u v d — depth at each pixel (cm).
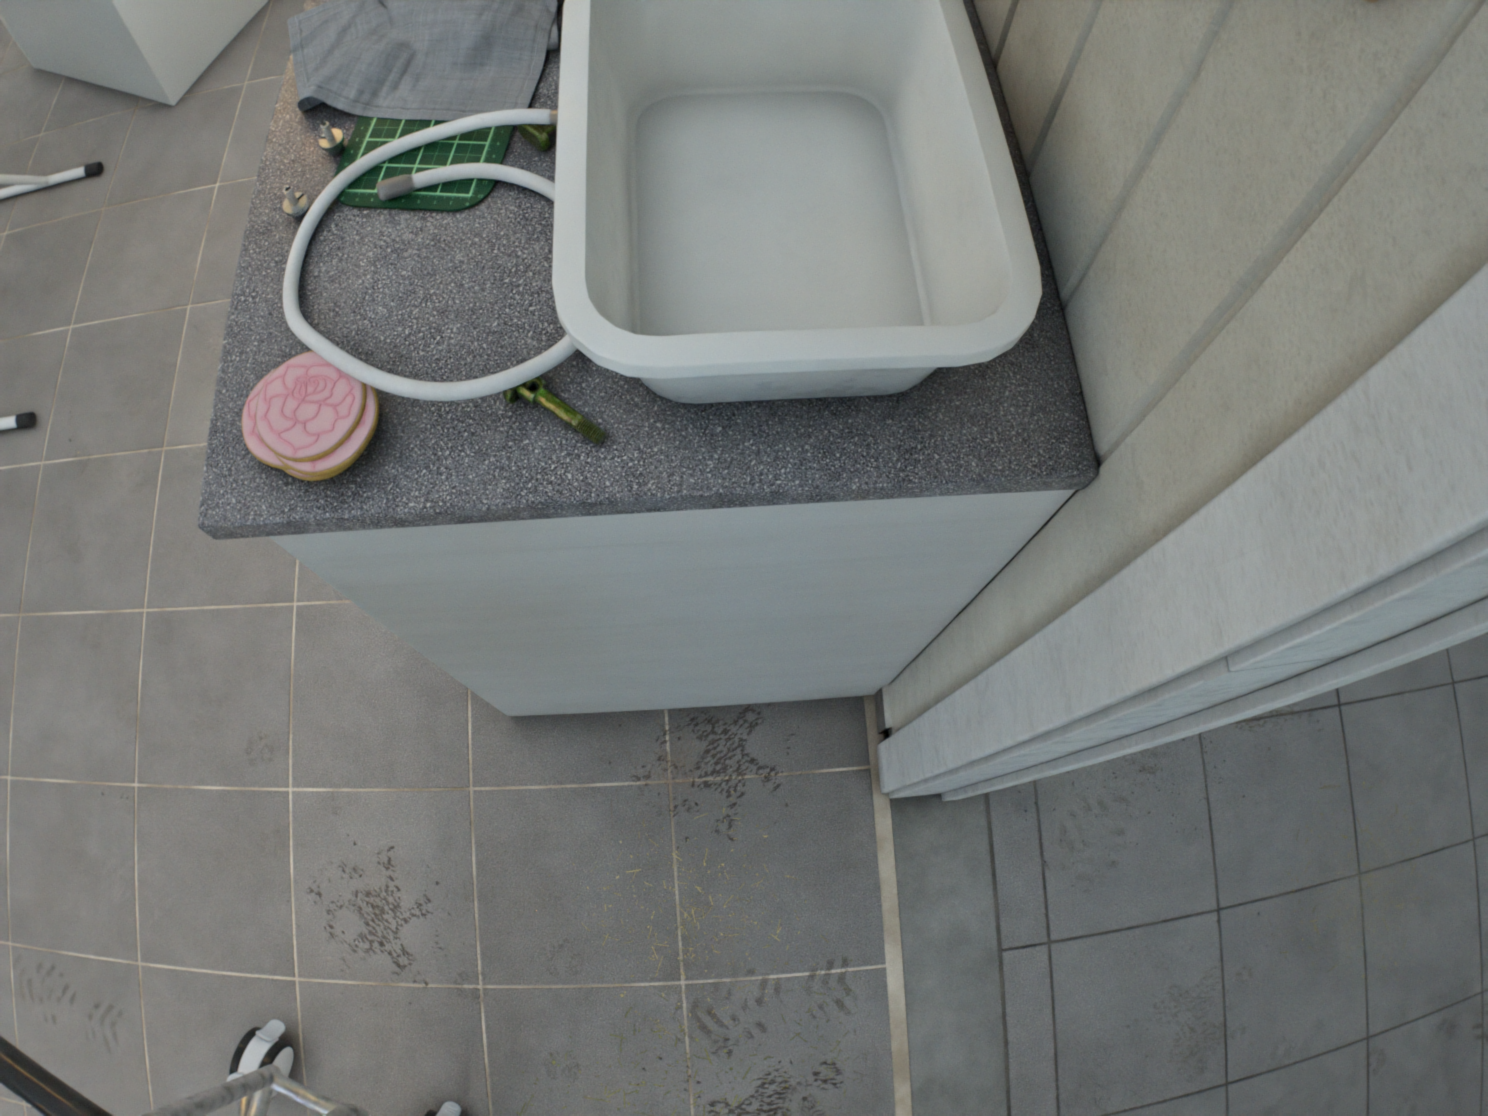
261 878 135.2
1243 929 134.9
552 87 70.6
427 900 135.5
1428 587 30.6
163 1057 124.6
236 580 150.2
